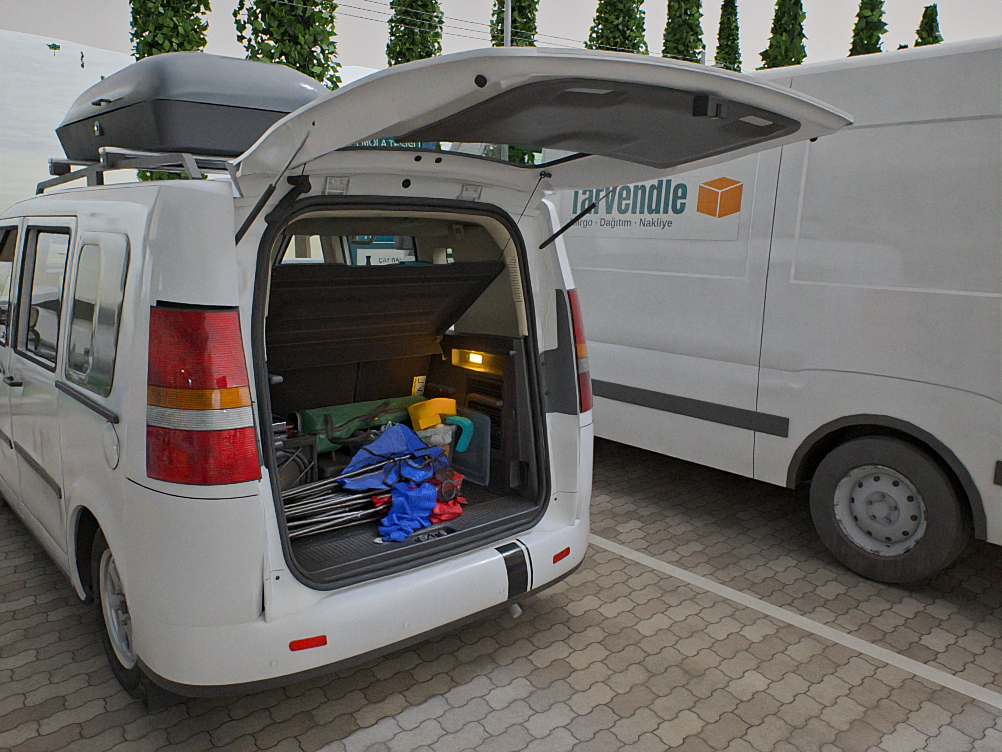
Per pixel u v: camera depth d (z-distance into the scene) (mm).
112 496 2470
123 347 2382
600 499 4890
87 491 2654
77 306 2798
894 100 3541
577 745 2552
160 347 2180
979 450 3368
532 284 3071
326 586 2435
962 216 3355
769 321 4032
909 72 3499
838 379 3792
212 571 2213
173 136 2821
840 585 3753
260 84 2977
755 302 4081
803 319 3896
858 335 3701
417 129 1753
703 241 4303
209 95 2840
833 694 2861
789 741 2592
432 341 3363
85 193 2852
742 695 2845
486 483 3273
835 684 2925
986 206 3286
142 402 2271
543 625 3321
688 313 4392
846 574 3876
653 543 4216
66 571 3130
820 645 3201
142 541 2310
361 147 2349
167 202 2256
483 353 3256
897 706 2796
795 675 2980
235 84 2913
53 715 2656
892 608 3531
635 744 2562
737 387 4208
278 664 2324
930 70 3434
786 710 2760
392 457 3032
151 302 2259
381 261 8556
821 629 3328
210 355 2153
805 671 3009
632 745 2557
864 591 3694
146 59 2971
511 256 3001
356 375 3267
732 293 4176
